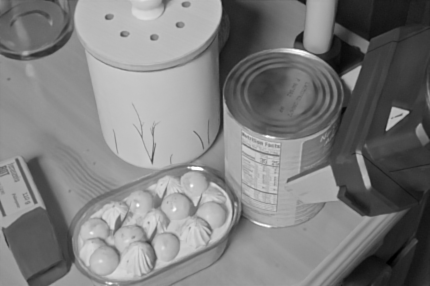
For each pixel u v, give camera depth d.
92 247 0.509
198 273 0.553
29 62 0.679
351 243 0.569
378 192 0.446
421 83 0.433
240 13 0.708
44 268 0.532
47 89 0.660
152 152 0.581
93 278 0.521
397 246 0.778
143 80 0.522
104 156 0.617
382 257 0.756
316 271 0.553
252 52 0.679
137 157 0.590
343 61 0.653
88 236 0.521
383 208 0.455
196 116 0.567
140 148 0.580
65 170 0.610
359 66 0.520
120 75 0.523
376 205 0.455
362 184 0.445
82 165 0.612
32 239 0.544
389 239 0.737
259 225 0.575
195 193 0.541
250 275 0.551
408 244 0.798
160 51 0.512
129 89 0.531
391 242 0.749
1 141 0.629
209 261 0.543
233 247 0.565
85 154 0.618
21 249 0.539
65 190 0.599
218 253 0.545
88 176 0.606
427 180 0.446
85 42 0.519
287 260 0.557
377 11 1.616
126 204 0.536
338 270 0.565
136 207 0.534
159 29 0.524
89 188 0.599
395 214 0.595
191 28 0.524
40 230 0.548
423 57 0.449
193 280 0.550
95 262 0.504
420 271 1.560
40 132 0.633
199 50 0.515
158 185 0.546
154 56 0.509
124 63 0.507
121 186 0.599
